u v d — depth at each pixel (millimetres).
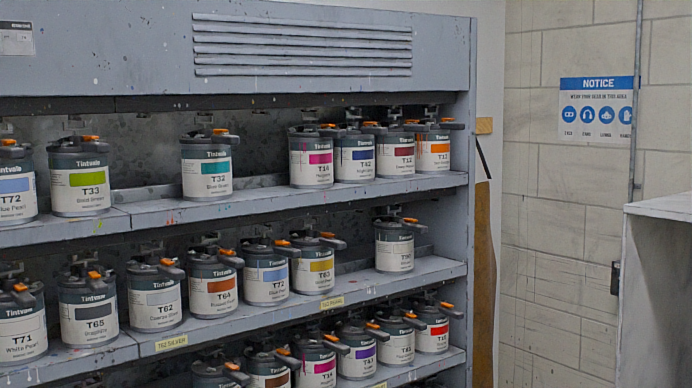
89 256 1652
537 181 2467
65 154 1263
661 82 2062
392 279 1777
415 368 1848
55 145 1307
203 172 1435
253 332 1569
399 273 1819
